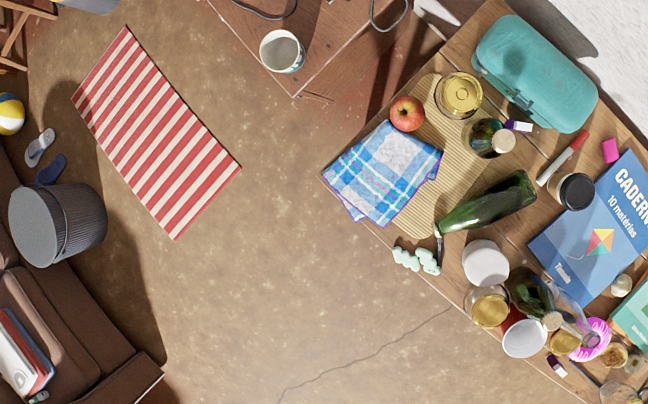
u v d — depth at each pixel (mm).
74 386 811
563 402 1190
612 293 635
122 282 1298
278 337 1273
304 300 1305
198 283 1310
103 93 1443
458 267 670
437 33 1483
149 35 1492
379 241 1350
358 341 1273
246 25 858
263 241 1348
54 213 1051
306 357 1257
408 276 1324
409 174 685
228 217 1363
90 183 1377
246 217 1364
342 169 694
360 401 1216
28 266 1018
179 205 1363
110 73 1458
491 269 599
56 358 831
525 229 682
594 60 693
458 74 636
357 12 861
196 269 1321
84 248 1198
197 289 1305
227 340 1264
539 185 696
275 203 1375
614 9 533
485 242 647
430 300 1305
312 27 856
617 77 664
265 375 1236
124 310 1272
